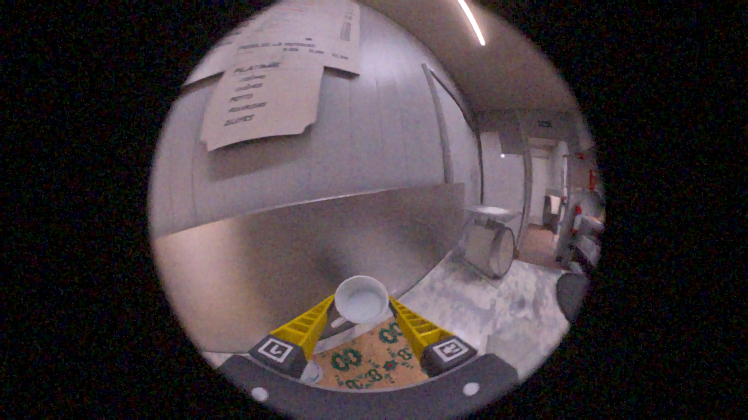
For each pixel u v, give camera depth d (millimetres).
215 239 62
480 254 318
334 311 179
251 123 91
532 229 1577
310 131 167
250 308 82
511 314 103
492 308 158
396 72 254
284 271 128
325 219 161
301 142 162
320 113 169
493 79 467
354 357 123
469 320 161
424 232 320
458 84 863
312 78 122
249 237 98
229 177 95
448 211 416
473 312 178
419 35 286
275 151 139
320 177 192
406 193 254
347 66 156
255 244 103
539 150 1210
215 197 80
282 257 127
